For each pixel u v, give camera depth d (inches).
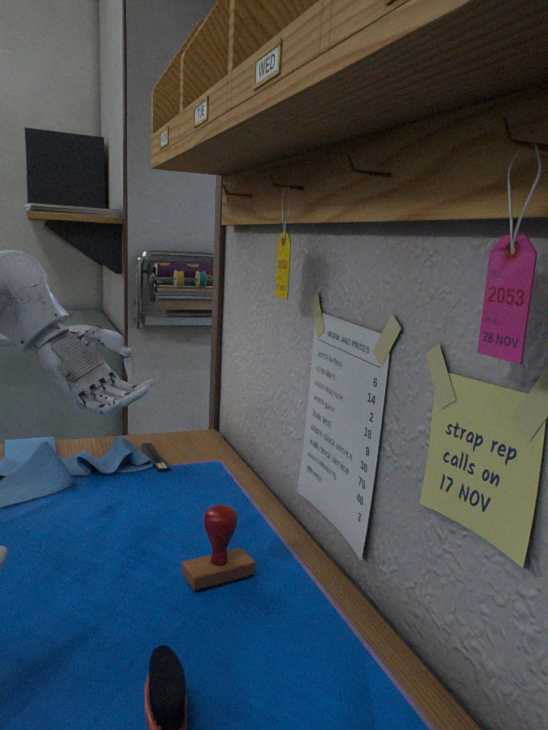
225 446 35.30
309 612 19.81
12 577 20.95
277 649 17.95
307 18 13.73
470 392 16.00
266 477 31.09
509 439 14.73
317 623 19.27
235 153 24.93
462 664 16.83
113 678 16.47
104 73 92.64
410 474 18.88
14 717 15.04
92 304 105.87
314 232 24.87
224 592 20.67
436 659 17.95
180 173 76.21
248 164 28.30
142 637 18.17
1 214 97.57
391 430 19.83
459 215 15.18
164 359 80.66
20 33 93.31
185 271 75.42
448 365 16.97
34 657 17.13
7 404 75.93
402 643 18.62
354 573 22.52
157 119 31.70
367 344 20.93
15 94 94.76
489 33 9.89
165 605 19.78
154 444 35.01
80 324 88.73
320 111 16.22
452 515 16.81
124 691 16.03
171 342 80.52
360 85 13.41
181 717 14.20
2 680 16.23
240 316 34.32
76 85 97.64
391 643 18.59
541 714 14.23
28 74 94.84
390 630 19.21
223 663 17.25
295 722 15.30
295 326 26.99
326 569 22.56
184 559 22.64
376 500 20.86
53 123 97.56
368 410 20.99
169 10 71.74
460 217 15.15
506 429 14.81
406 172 17.28
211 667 17.07
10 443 32.70
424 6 9.69
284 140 21.11
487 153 14.20
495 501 15.23
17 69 94.15
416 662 17.81
